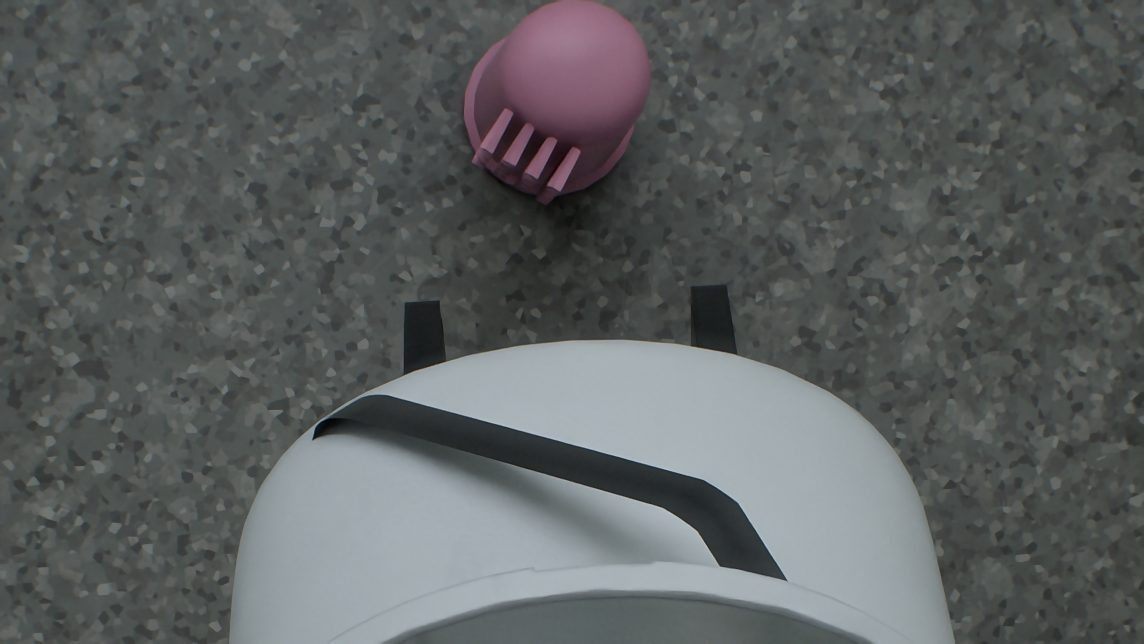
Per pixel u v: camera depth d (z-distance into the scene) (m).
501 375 0.263
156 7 0.369
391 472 0.256
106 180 0.370
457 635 0.219
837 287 0.381
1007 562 0.386
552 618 0.218
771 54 0.378
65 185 0.369
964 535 0.385
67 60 0.368
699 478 0.251
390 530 0.250
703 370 0.265
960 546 0.385
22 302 0.370
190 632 0.375
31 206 0.369
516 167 0.363
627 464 0.235
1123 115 0.384
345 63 0.372
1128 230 0.385
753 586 0.223
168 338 0.372
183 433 0.373
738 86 0.378
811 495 0.254
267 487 0.271
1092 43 0.383
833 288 0.381
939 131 0.381
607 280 0.378
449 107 0.374
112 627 0.374
